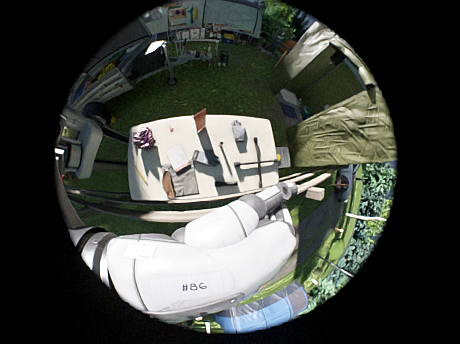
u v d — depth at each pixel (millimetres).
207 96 1322
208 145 553
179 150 507
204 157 523
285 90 1797
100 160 368
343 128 500
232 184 537
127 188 945
